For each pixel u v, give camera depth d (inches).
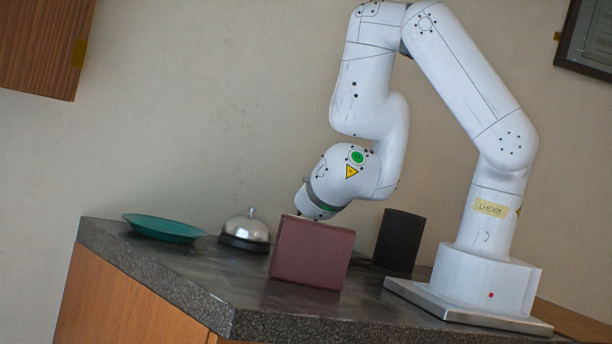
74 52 57.07
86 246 61.62
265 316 48.37
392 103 61.44
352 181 61.21
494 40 77.29
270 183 69.75
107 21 61.06
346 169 60.91
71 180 62.19
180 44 63.88
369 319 52.35
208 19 64.49
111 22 61.21
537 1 78.65
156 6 62.47
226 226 65.32
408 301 60.69
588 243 88.17
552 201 84.63
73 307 61.94
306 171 71.07
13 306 62.12
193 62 64.63
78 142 61.87
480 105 55.53
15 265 61.58
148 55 62.93
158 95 63.90
